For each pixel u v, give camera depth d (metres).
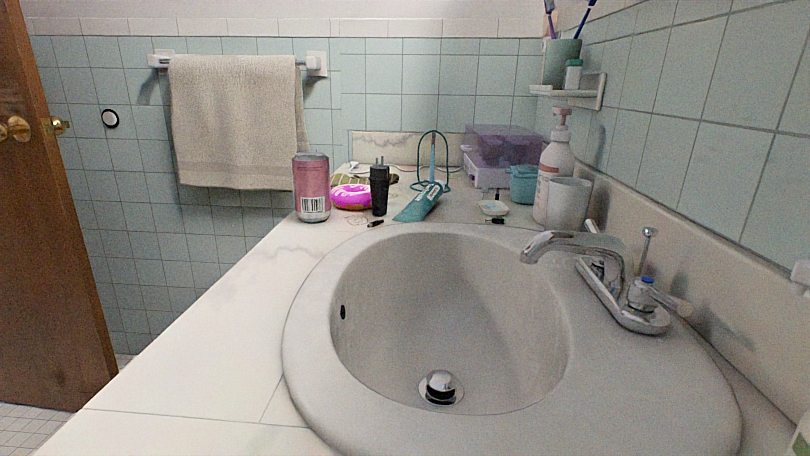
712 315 0.408
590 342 0.390
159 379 0.356
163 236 1.443
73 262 1.134
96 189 1.405
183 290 1.514
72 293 1.173
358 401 0.315
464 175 1.136
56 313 1.211
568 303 0.459
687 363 0.363
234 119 1.175
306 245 0.645
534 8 1.099
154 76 1.254
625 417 0.304
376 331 0.625
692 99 0.478
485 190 0.959
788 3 0.355
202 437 0.299
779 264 0.352
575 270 0.539
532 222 0.764
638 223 0.557
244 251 1.433
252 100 1.172
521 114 1.190
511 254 0.607
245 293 0.499
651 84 0.568
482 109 1.195
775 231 0.357
